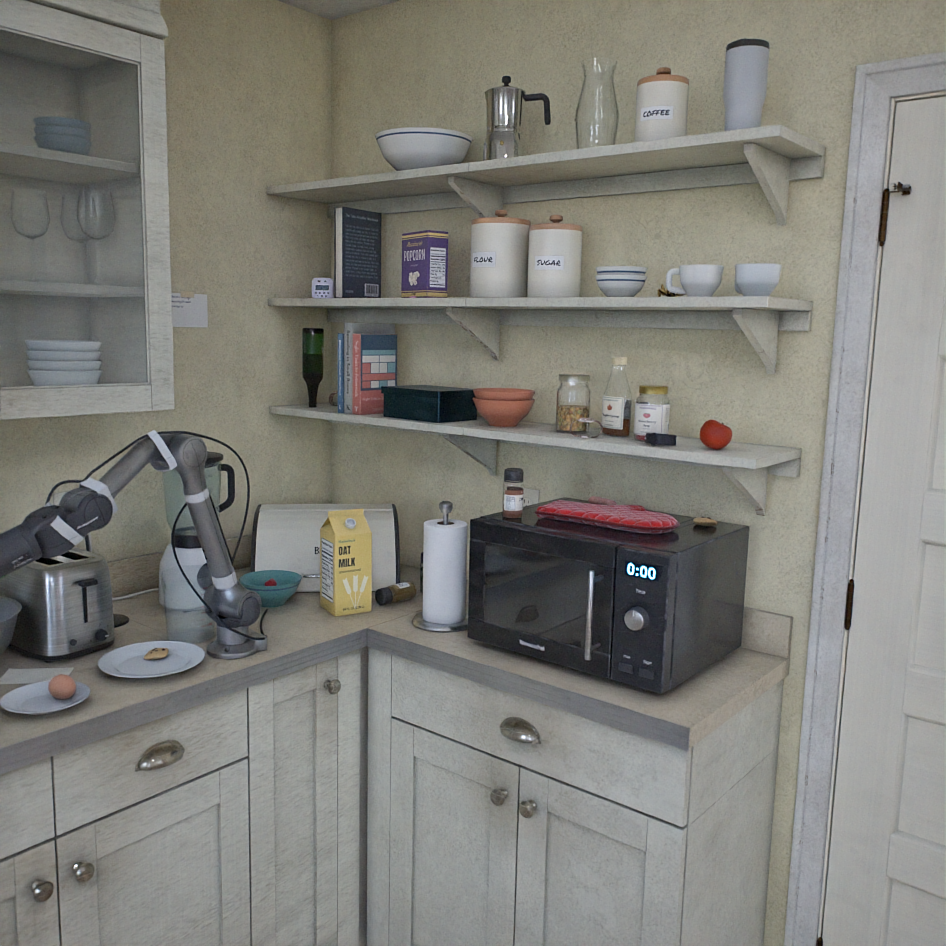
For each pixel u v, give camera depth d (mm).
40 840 1572
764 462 1764
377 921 2224
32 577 1835
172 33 2263
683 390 2073
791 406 1923
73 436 2184
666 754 1670
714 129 1965
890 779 1879
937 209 1715
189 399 2419
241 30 2414
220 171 2413
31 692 1675
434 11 2402
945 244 1713
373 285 2559
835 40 1794
